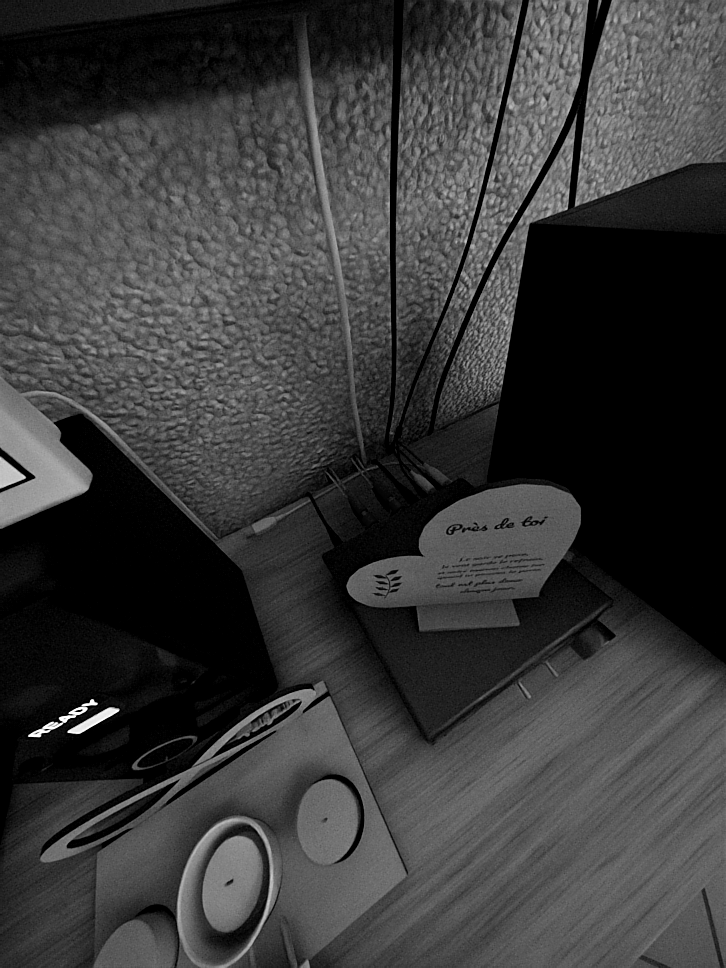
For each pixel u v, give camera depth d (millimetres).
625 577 274
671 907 171
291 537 379
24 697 133
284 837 209
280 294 290
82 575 123
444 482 347
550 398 252
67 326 238
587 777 208
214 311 275
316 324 322
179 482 358
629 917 171
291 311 303
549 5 254
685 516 207
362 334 351
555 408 252
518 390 275
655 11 291
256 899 184
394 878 189
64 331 239
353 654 282
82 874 218
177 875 205
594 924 172
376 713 251
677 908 171
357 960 177
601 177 370
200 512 396
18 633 113
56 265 217
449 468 410
